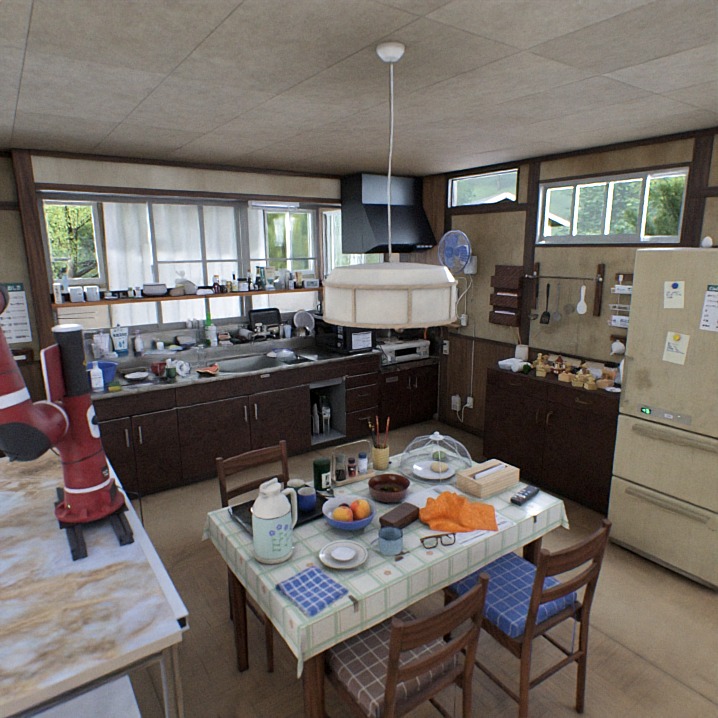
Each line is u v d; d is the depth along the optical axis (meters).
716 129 2.991
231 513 2.044
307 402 4.385
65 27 1.568
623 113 2.660
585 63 1.918
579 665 1.967
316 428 4.695
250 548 1.842
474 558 1.868
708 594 2.673
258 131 3.009
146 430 3.638
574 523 3.362
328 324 4.719
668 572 2.854
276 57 1.832
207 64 1.897
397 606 1.669
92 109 2.501
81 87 2.157
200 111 2.554
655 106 2.528
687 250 2.546
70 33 1.613
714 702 2.045
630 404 2.884
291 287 4.846
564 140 3.342
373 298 1.699
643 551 2.937
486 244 4.521
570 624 2.470
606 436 3.335
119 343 4.146
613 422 3.283
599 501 3.437
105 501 1.665
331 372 4.475
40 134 3.043
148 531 3.307
